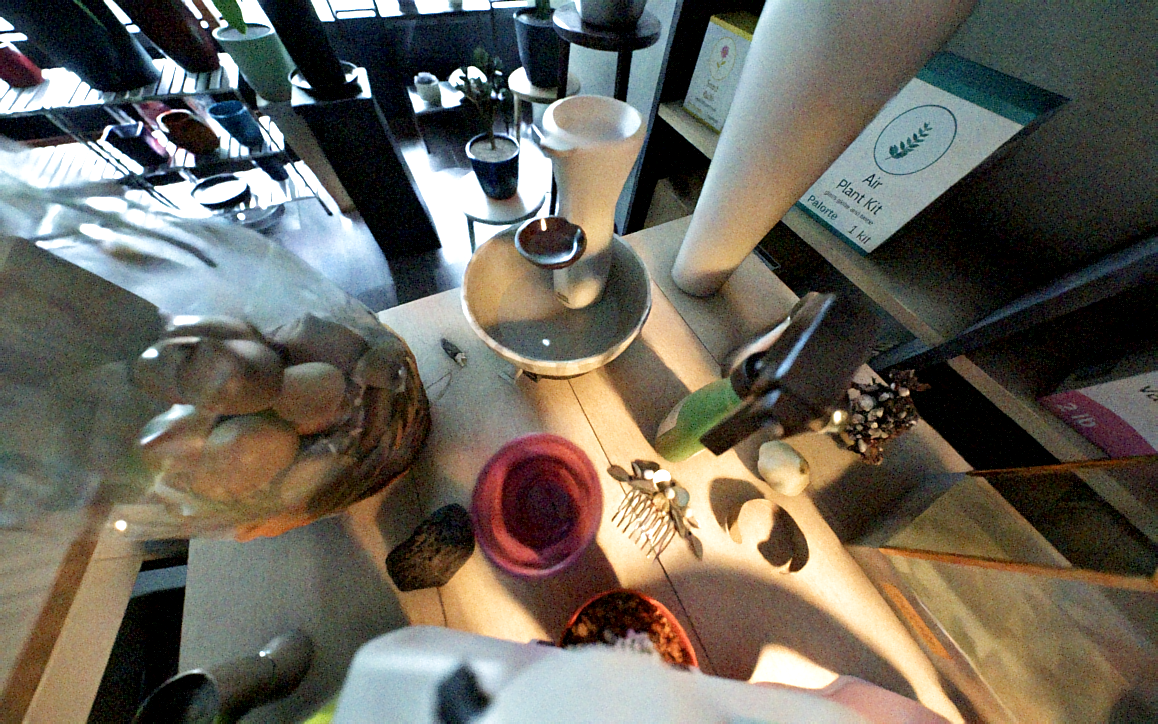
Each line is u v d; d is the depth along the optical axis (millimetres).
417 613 237
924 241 421
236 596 235
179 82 1033
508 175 865
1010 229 421
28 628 195
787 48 194
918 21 163
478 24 1660
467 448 299
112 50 923
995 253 417
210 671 168
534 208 935
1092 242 370
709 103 521
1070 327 358
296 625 229
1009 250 422
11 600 201
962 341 323
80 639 214
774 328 282
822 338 132
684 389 343
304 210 1504
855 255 398
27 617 197
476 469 290
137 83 989
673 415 277
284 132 1178
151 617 760
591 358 255
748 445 317
